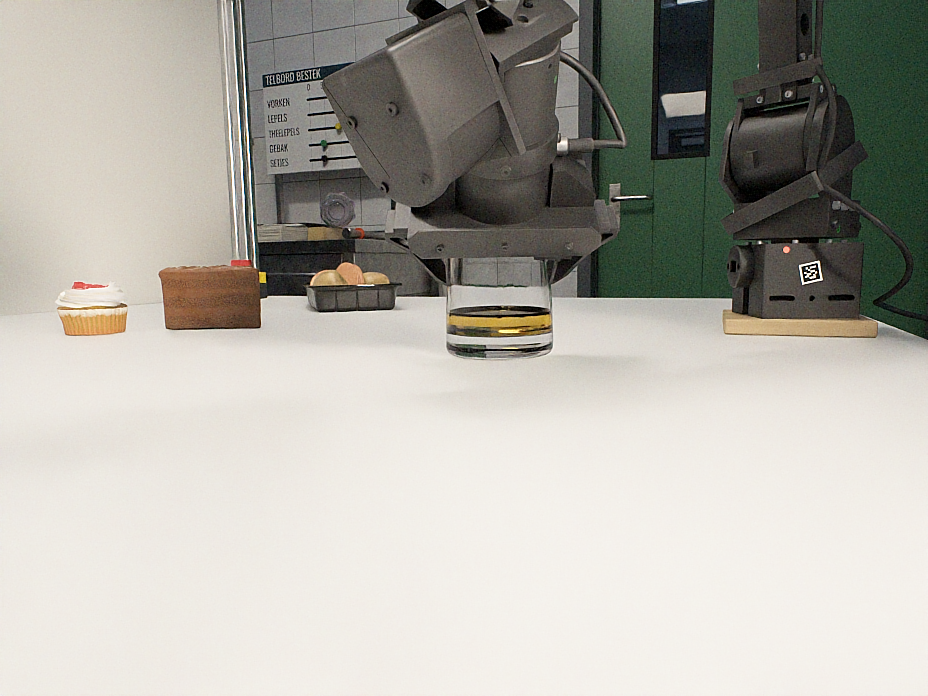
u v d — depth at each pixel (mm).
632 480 201
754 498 185
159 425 280
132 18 1145
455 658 112
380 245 2082
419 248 377
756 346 500
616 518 172
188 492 196
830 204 541
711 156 2306
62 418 295
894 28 2068
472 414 291
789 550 152
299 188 2804
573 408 300
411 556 151
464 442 246
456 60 285
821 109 521
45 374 418
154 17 1189
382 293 933
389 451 236
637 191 2410
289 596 134
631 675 107
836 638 116
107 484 205
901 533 160
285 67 2752
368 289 924
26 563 151
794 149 535
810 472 206
